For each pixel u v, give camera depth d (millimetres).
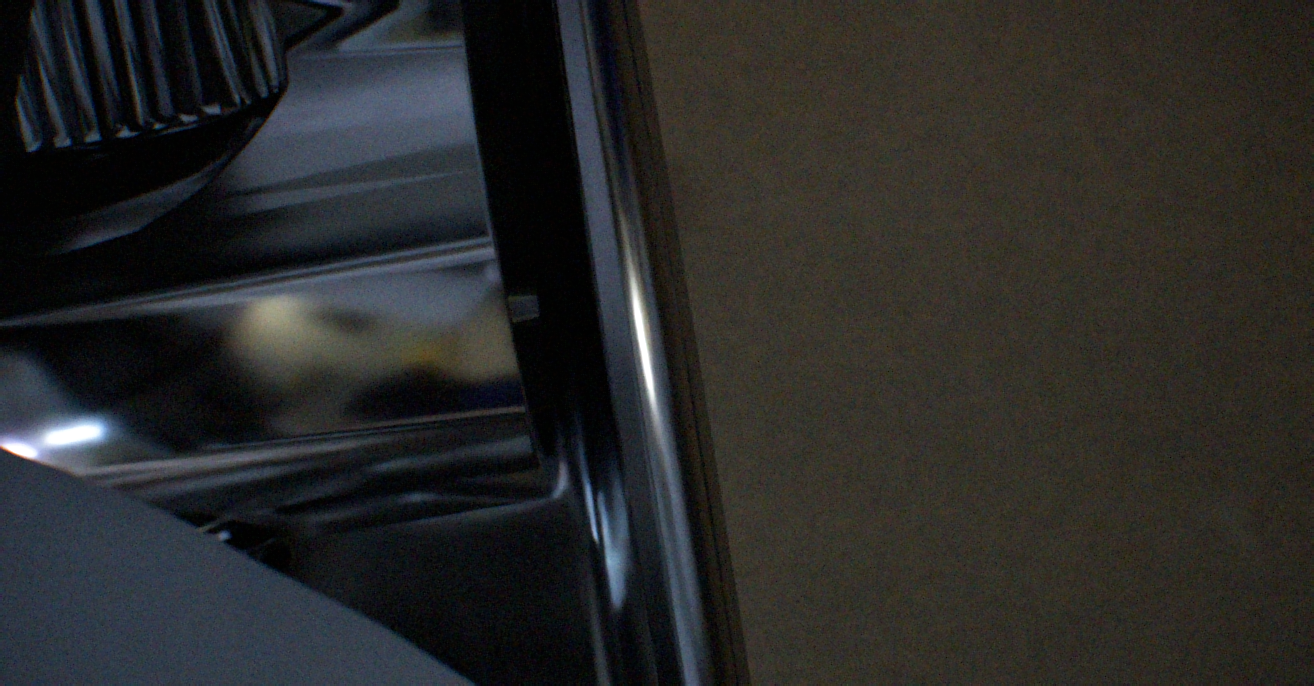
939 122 242
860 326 243
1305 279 234
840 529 243
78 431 90
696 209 247
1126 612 237
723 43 247
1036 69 240
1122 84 238
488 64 104
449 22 90
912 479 242
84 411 90
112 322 89
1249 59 236
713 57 247
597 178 100
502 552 102
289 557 98
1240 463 235
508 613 102
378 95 89
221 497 92
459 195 88
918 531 241
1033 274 240
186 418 90
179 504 92
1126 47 238
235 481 91
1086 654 238
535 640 102
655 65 248
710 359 246
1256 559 234
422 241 89
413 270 89
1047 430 239
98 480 91
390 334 89
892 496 242
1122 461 237
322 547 103
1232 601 235
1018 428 240
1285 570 234
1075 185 239
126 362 89
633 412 99
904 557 242
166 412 90
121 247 89
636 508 99
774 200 245
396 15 90
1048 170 240
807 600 243
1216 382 236
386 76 89
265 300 89
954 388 241
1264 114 235
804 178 245
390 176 89
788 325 245
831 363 244
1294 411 234
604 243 100
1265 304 235
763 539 245
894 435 242
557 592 102
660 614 99
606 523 101
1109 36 239
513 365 90
